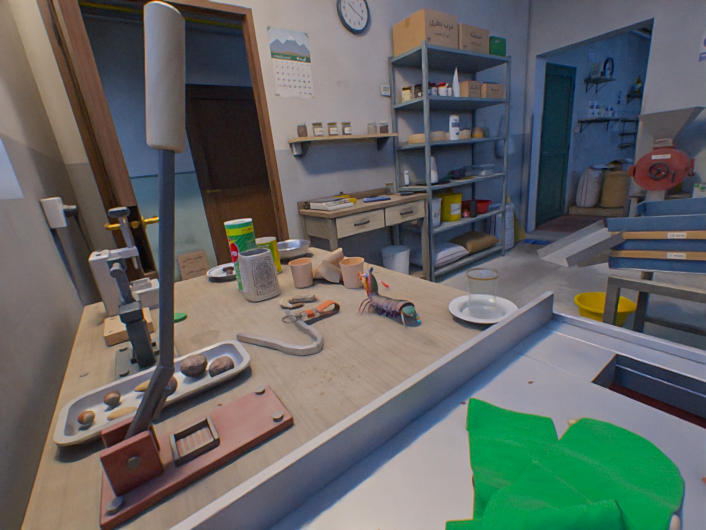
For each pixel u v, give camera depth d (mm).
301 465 275
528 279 2867
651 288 1294
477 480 270
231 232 780
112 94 2899
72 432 388
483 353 424
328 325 602
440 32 2469
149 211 3221
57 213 920
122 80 2922
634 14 3026
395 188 2973
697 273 1205
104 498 297
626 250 1359
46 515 299
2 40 1068
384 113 2749
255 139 3709
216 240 3645
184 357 503
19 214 694
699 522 241
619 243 1359
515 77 3768
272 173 2288
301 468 275
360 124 2627
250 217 3834
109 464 285
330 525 265
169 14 260
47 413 526
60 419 393
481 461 302
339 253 868
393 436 344
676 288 1234
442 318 582
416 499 278
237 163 3639
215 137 3460
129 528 280
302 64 2255
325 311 648
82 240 1442
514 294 2604
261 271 740
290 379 457
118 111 2944
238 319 669
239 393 439
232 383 462
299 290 794
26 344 528
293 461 271
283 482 267
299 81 2265
